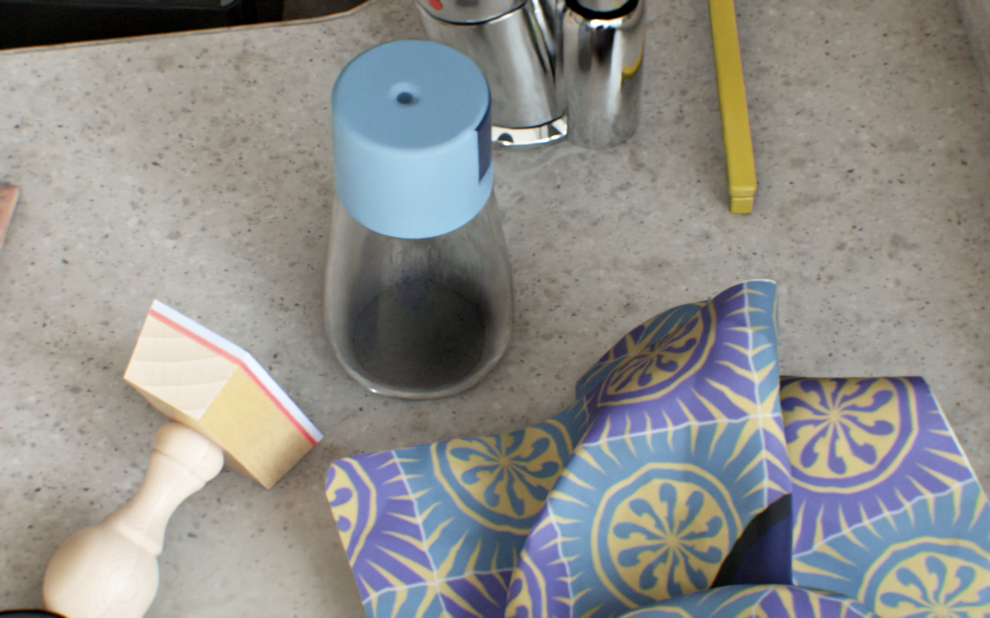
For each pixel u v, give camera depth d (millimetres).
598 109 1002
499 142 1016
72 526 921
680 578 875
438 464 905
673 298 979
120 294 979
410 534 889
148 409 950
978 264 989
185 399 859
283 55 1047
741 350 870
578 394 931
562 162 1016
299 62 1045
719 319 879
